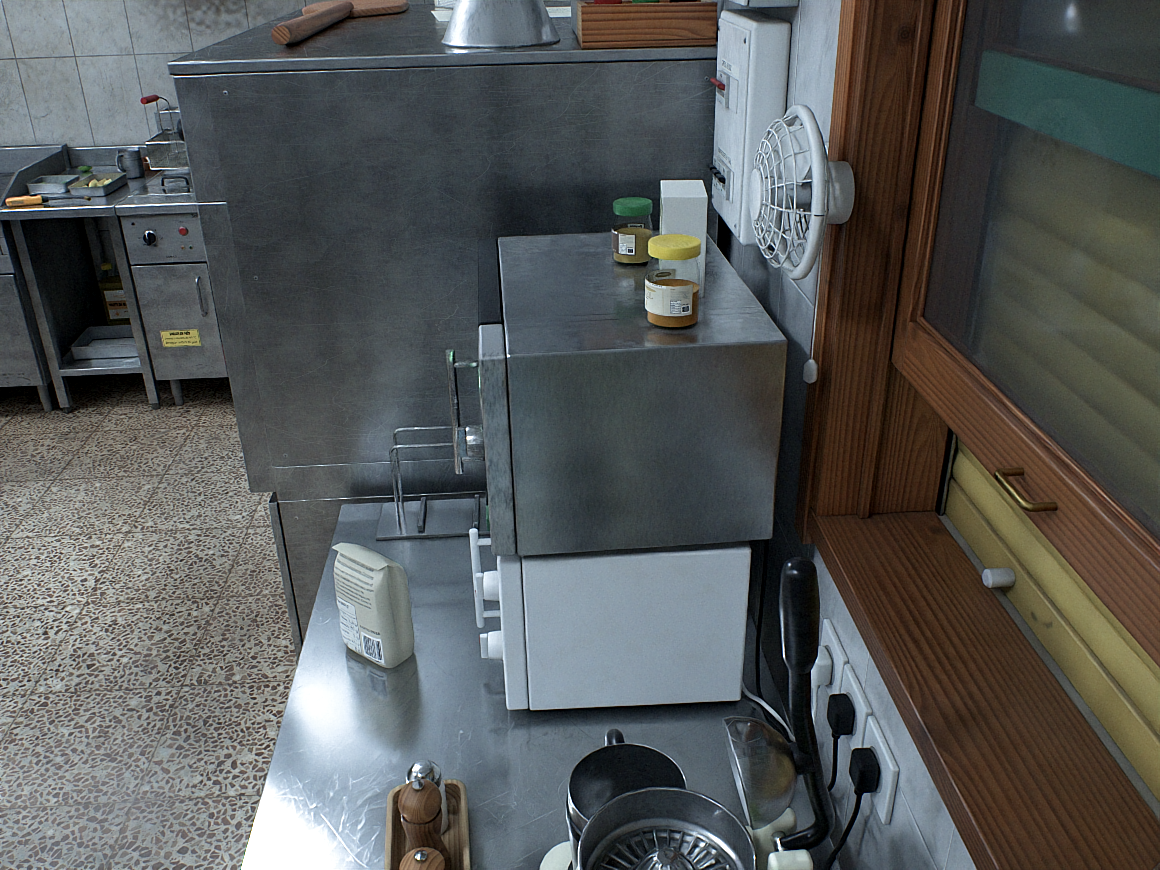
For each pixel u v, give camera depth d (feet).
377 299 5.868
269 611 9.739
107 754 8.066
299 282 5.791
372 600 4.711
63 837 7.322
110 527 11.166
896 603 3.727
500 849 3.928
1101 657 3.189
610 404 3.838
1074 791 2.906
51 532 11.093
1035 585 3.605
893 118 3.547
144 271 12.901
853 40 3.501
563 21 6.903
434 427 5.981
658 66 5.387
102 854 7.182
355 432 6.241
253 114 5.362
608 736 3.646
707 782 4.216
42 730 8.320
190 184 13.330
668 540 4.139
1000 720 3.172
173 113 13.984
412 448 6.317
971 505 4.105
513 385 3.766
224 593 10.016
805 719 2.579
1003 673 3.369
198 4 13.806
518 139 5.512
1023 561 3.679
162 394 14.363
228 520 11.257
